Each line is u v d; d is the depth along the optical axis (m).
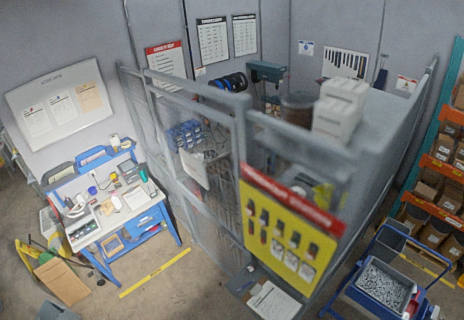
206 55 2.566
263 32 3.009
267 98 3.172
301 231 0.864
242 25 2.705
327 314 1.892
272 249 1.119
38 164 1.712
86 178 2.148
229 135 2.966
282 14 3.090
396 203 2.214
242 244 1.479
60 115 1.703
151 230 2.633
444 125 2.035
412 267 2.118
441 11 1.676
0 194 3.524
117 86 2.012
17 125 1.434
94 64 1.742
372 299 1.280
